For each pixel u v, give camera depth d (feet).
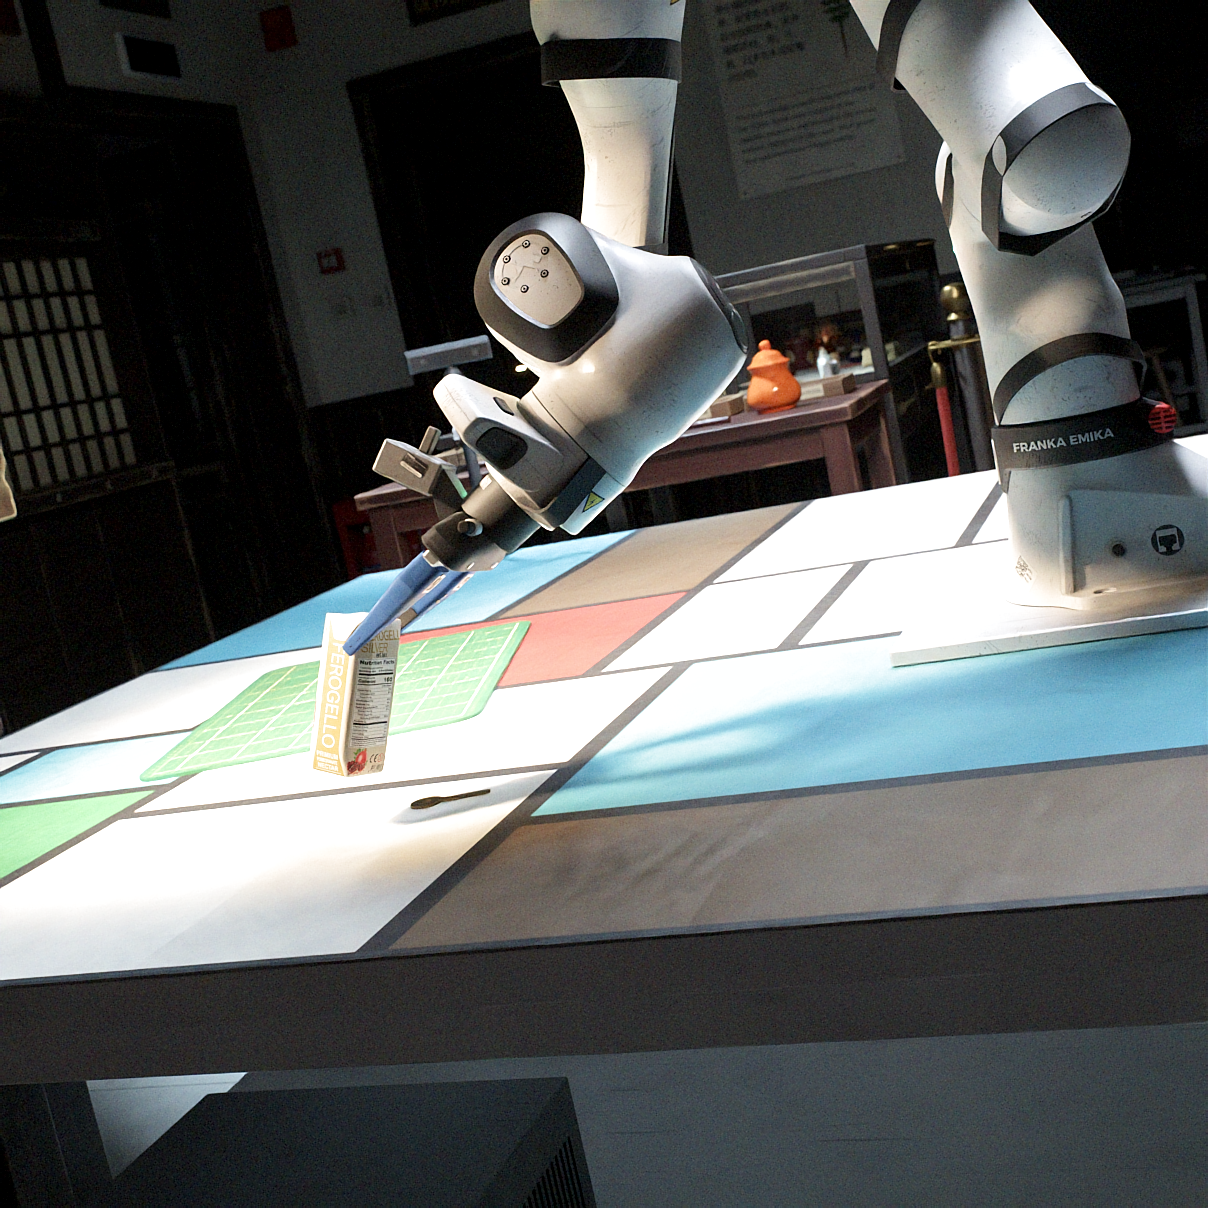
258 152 21.638
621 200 3.964
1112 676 3.660
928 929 2.545
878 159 19.403
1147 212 34.746
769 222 20.013
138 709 5.940
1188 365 35.109
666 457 10.421
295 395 21.535
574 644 5.404
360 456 22.238
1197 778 2.893
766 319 20.258
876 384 11.163
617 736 4.065
